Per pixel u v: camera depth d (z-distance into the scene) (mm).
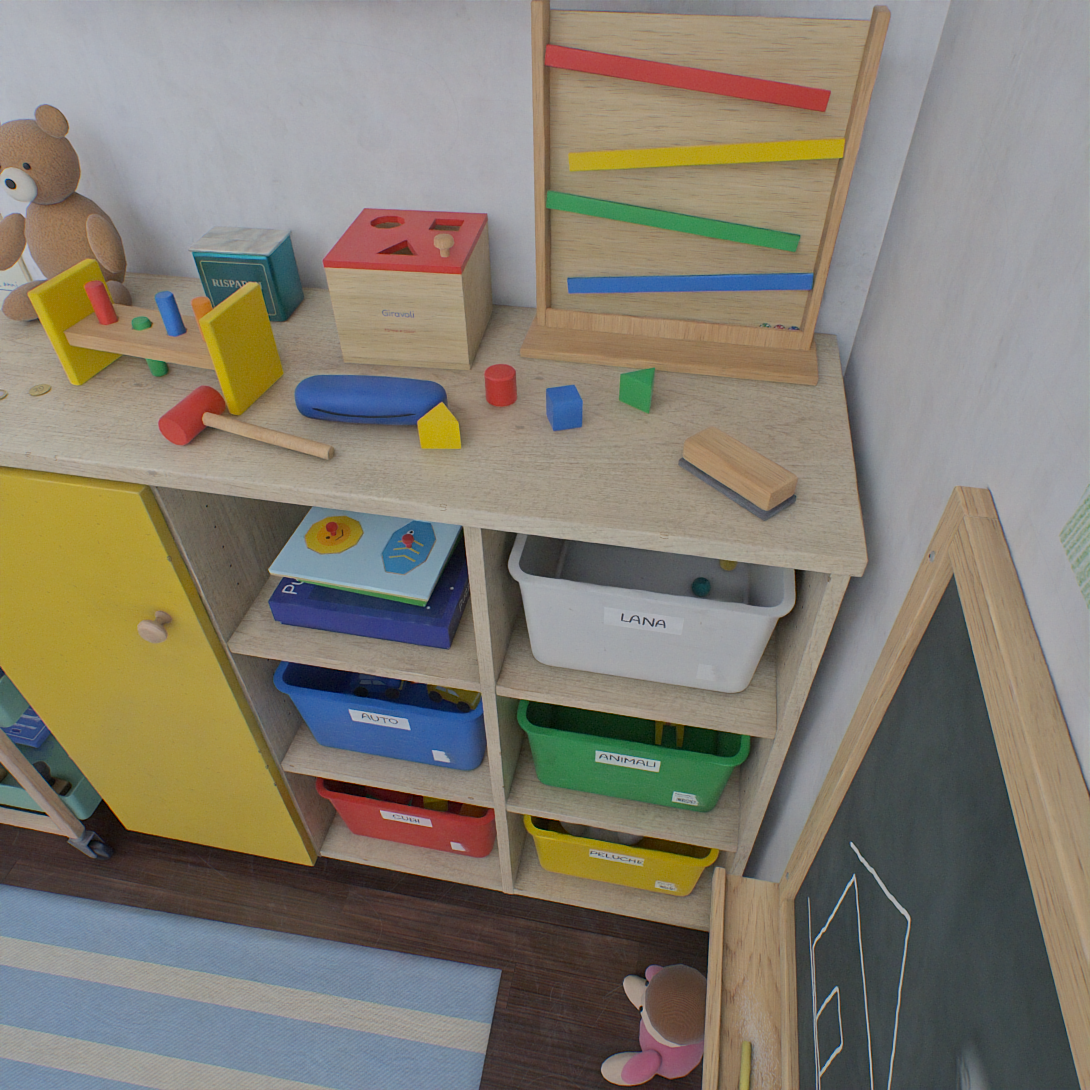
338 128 930
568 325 951
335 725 1129
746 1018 796
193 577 898
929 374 656
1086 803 340
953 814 459
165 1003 1257
